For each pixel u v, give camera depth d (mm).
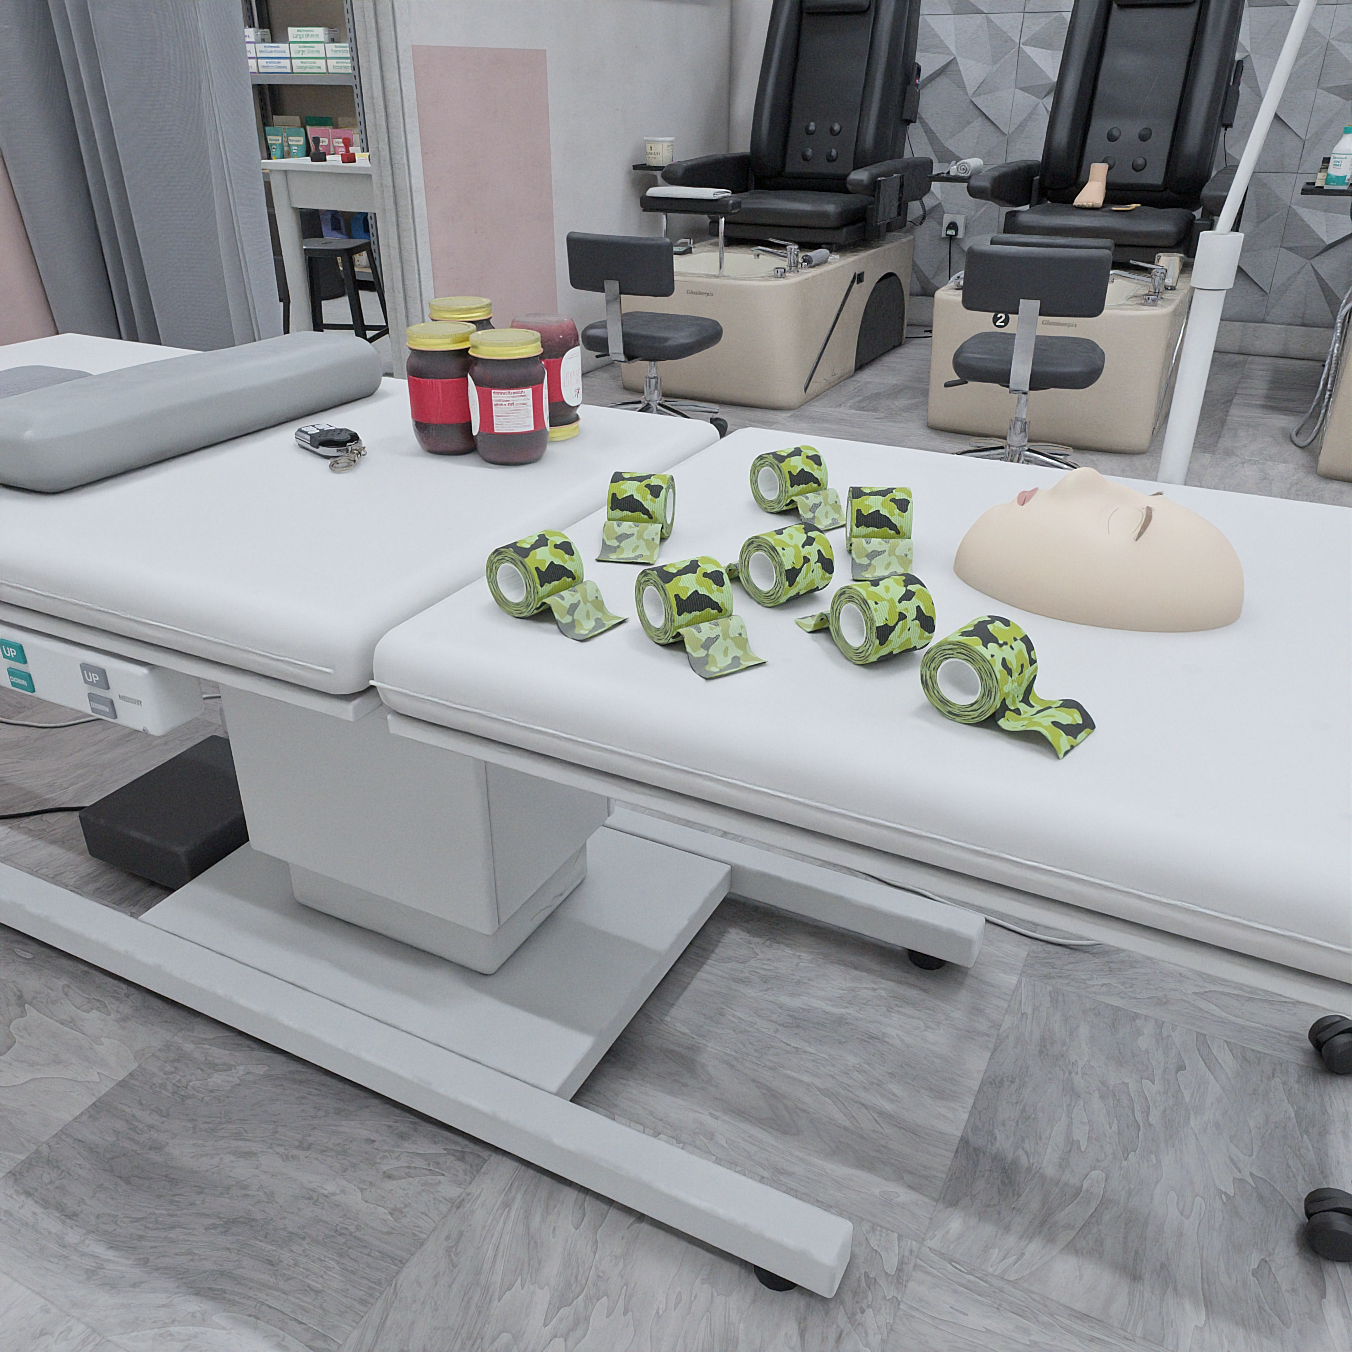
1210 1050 1324
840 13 4281
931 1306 1048
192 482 1166
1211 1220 1128
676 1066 1299
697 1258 1090
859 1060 1308
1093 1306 1049
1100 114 3978
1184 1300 1055
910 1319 1038
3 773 1842
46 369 1508
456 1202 1143
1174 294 3362
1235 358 4546
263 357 1333
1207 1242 1107
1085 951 1472
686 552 999
